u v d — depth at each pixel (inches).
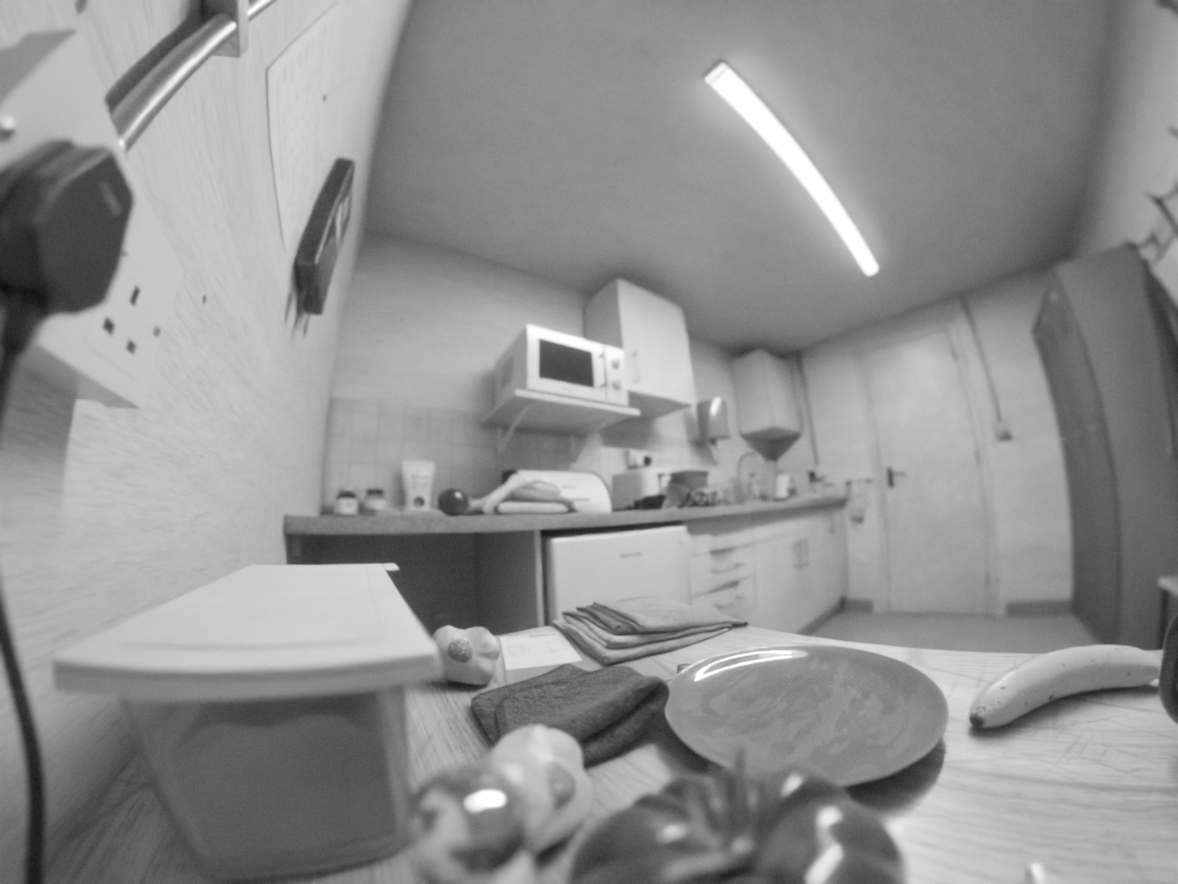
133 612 4.96
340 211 20.86
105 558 4.20
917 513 75.64
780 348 107.57
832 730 6.46
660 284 75.83
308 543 28.69
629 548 41.97
